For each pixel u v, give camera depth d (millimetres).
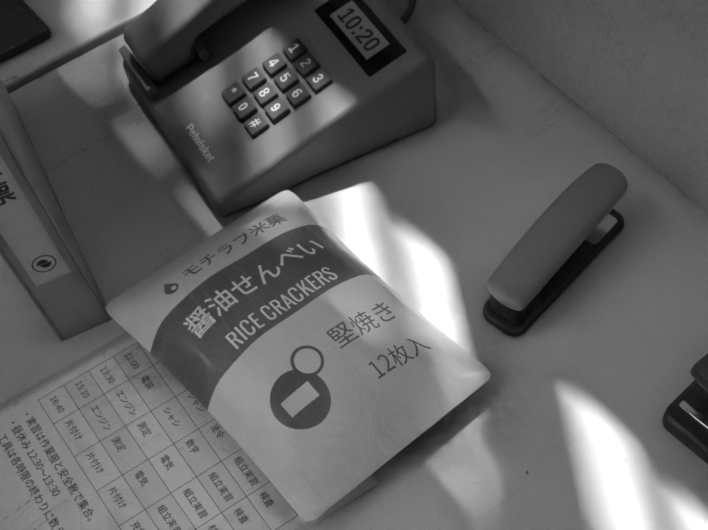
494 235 685
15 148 487
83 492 577
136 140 691
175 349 578
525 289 616
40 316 624
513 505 601
